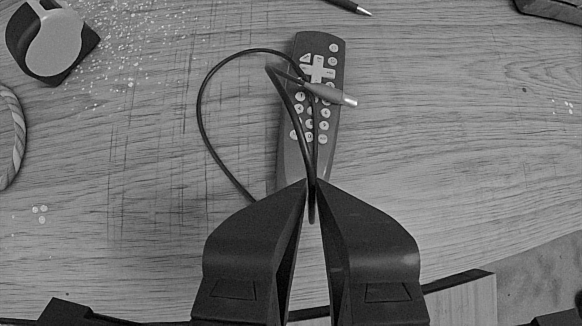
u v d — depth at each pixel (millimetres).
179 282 218
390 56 266
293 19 263
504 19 294
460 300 388
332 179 242
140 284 214
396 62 265
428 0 284
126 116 235
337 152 246
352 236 76
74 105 231
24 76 230
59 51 204
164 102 240
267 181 237
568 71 295
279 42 258
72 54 219
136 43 246
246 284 70
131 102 237
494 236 247
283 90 133
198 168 234
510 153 263
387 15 274
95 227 217
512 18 296
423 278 235
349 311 66
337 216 91
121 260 216
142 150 232
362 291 67
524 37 293
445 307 385
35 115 226
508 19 295
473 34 283
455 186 251
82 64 238
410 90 262
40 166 220
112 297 210
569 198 264
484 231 247
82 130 229
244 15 259
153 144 233
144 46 246
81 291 207
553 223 257
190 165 233
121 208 222
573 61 300
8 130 221
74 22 198
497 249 246
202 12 256
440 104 263
